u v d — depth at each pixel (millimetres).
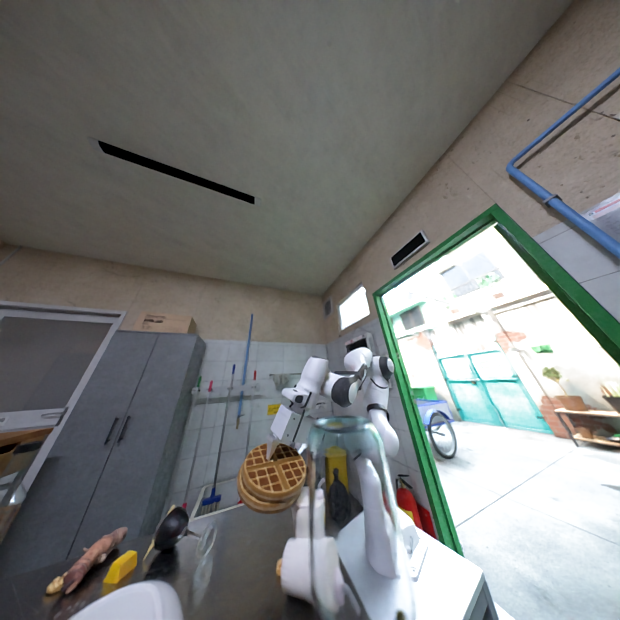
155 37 796
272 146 1181
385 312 1710
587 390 2645
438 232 1231
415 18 786
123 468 1163
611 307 599
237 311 2461
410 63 898
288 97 983
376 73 922
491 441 2818
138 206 1513
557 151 758
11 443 795
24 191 1357
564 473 1844
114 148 1134
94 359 1718
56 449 1095
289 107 1018
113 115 1012
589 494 1518
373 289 1841
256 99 984
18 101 946
